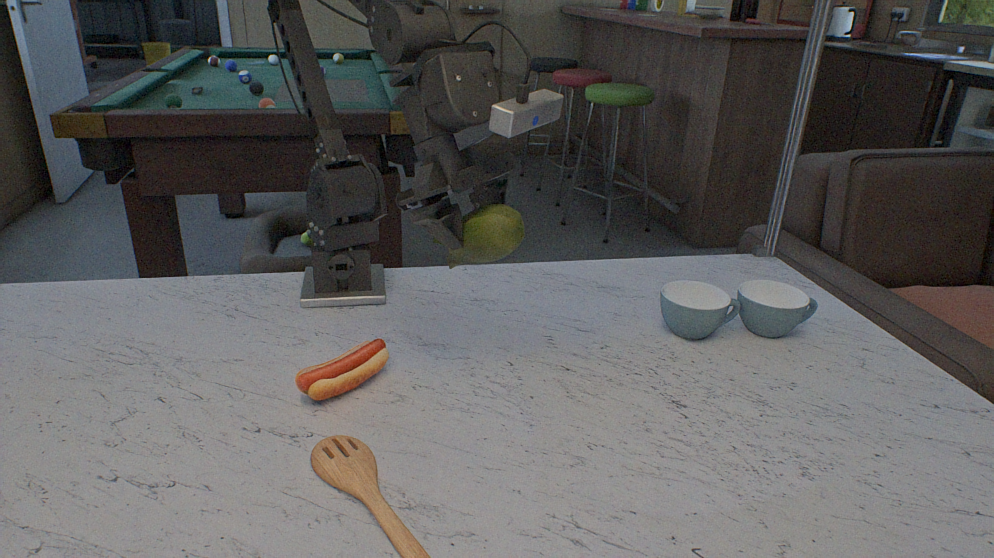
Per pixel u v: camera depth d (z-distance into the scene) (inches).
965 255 70.66
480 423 29.32
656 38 144.29
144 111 72.81
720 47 120.21
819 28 42.05
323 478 25.47
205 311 38.04
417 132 27.80
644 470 26.84
